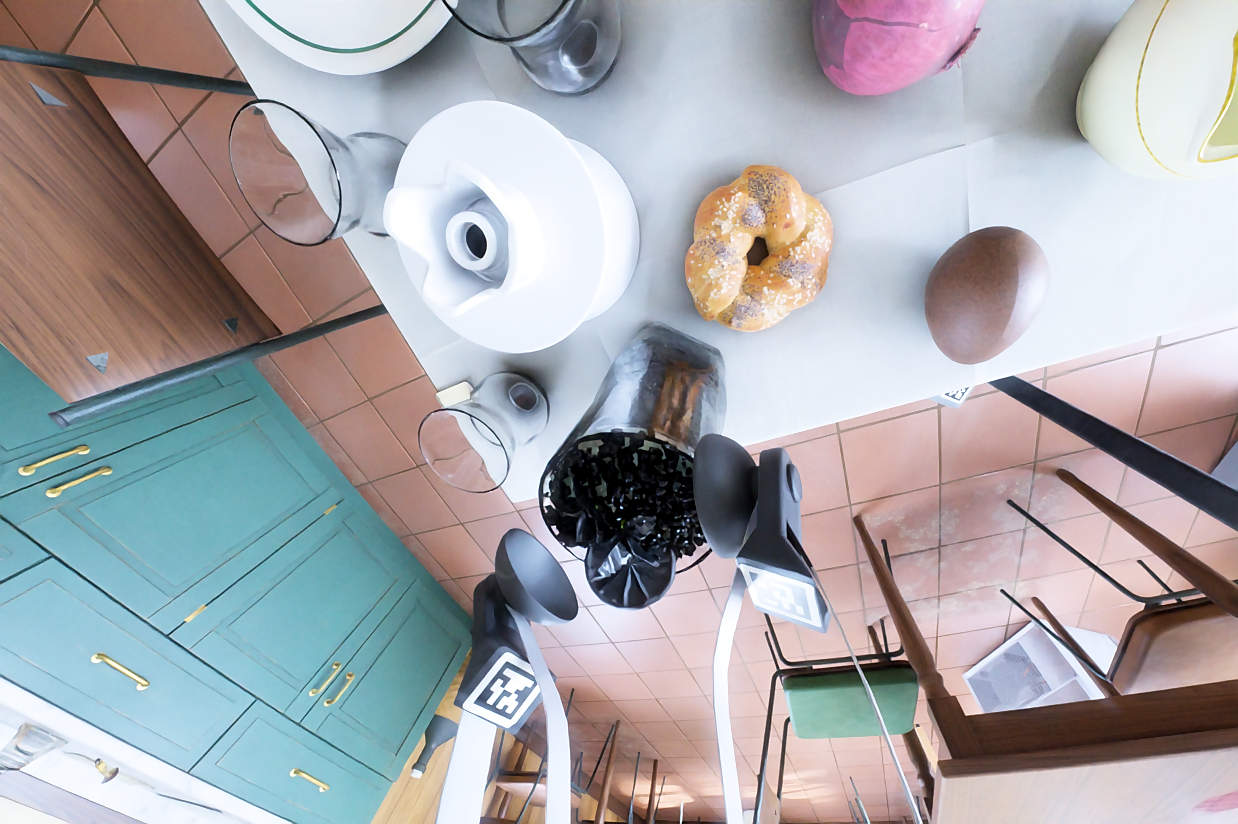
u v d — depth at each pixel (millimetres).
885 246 215
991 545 1243
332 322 479
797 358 256
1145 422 965
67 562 727
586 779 2813
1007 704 1396
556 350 273
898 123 185
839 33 137
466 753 89
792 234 196
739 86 186
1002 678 1432
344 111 208
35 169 284
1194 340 845
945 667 1624
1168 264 197
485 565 1597
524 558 141
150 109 846
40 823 785
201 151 888
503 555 116
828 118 188
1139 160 141
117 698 737
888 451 1109
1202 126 114
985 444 1060
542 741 2522
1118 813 612
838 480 1178
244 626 992
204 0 185
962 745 629
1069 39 158
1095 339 224
